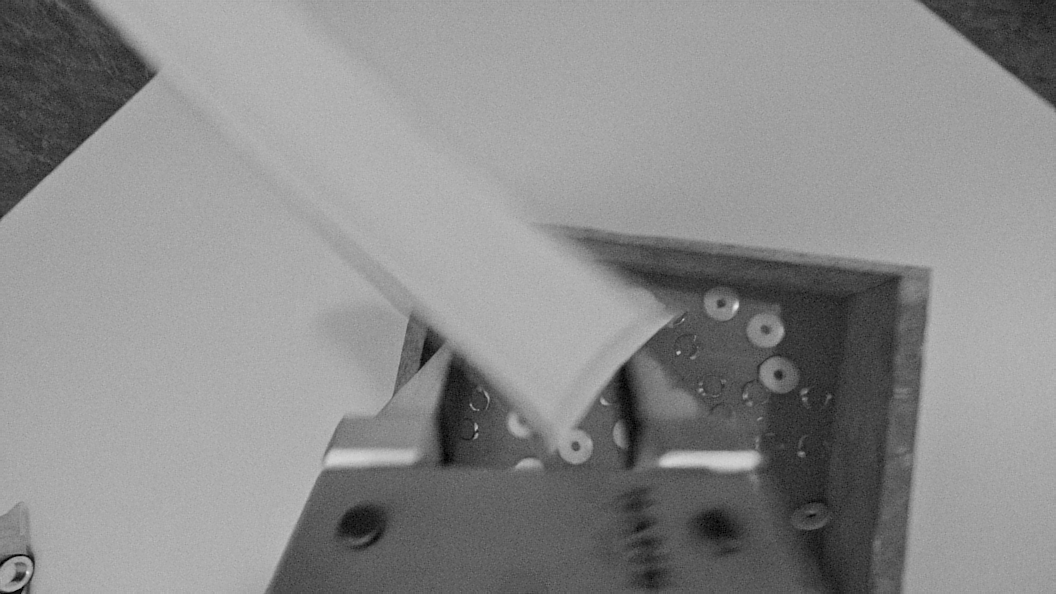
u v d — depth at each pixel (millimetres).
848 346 406
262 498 521
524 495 76
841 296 423
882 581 311
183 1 90
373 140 85
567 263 81
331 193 84
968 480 392
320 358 530
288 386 534
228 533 524
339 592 64
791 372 421
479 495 76
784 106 464
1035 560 376
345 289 536
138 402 573
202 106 86
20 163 625
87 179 640
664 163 481
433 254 82
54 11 531
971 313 408
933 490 396
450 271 81
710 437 92
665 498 75
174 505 543
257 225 573
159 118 629
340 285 538
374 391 511
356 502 75
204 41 88
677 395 108
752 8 484
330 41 88
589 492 76
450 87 544
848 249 435
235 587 513
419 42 561
